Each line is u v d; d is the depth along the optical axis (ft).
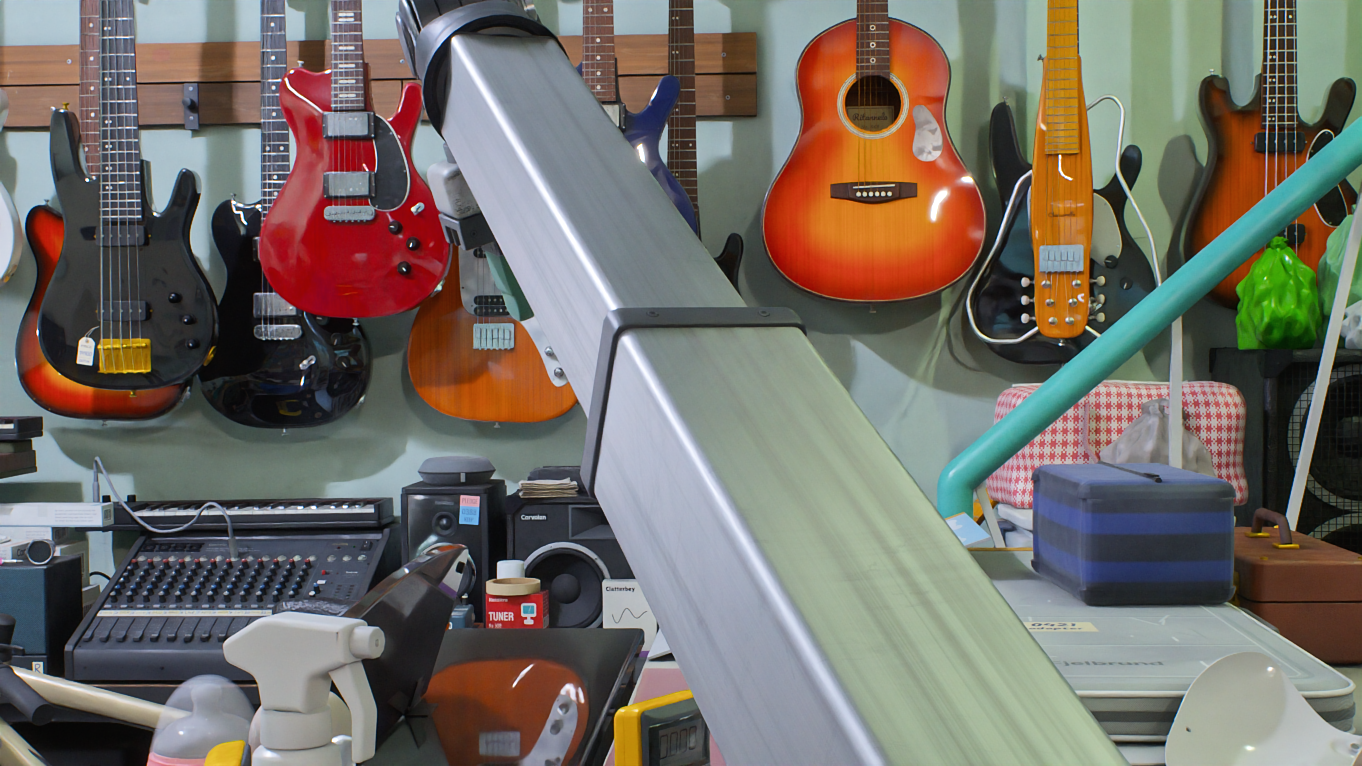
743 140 10.764
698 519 2.065
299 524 10.455
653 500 2.215
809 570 1.905
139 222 9.876
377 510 10.436
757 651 1.905
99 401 10.597
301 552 10.353
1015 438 8.076
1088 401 8.983
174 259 9.874
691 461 2.087
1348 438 9.531
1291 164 10.176
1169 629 5.206
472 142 3.195
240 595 9.835
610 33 9.718
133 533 11.078
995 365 10.751
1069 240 9.895
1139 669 4.595
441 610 5.696
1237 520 9.943
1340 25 10.548
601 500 2.420
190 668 9.409
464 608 9.711
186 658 9.407
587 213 2.709
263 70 10.429
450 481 10.227
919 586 1.914
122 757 10.064
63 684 8.496
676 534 2.138
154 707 8.483
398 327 10.929
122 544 11.085
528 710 5.706
